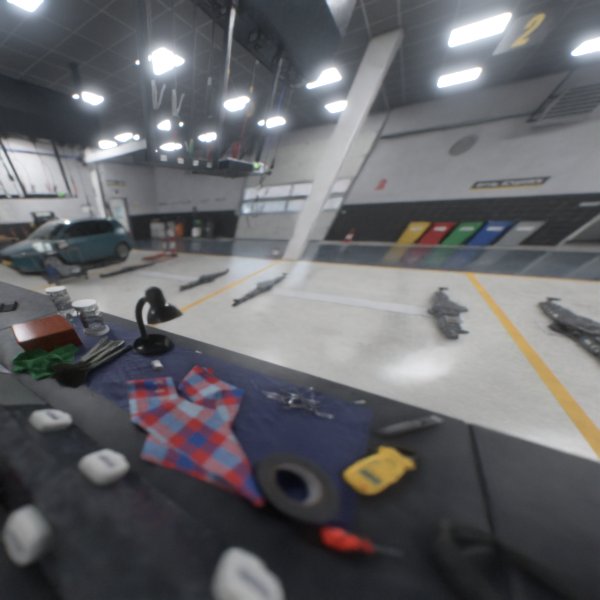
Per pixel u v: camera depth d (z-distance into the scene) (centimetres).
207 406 56.9
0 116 302.9
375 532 34.9
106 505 32.8
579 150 481.6
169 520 34.8
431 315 278.4
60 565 30.3
